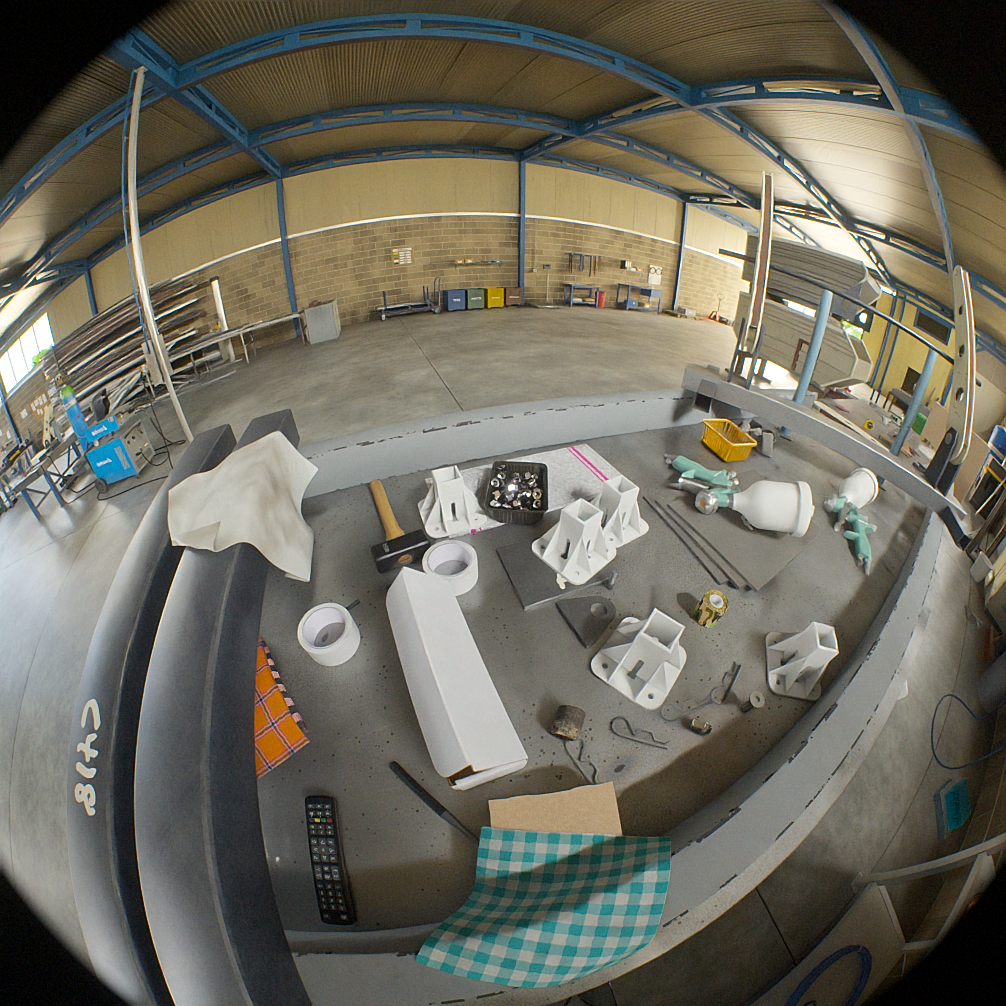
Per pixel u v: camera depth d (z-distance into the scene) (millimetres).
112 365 4854
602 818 296
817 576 615
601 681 493
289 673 484
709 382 1058
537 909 193
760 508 640
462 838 319
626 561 680
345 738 415
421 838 315
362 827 317
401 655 432
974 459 1290
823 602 558
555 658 527
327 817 308
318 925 188
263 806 309
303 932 166
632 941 141
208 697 245
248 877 145
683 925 186
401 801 353
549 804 313
